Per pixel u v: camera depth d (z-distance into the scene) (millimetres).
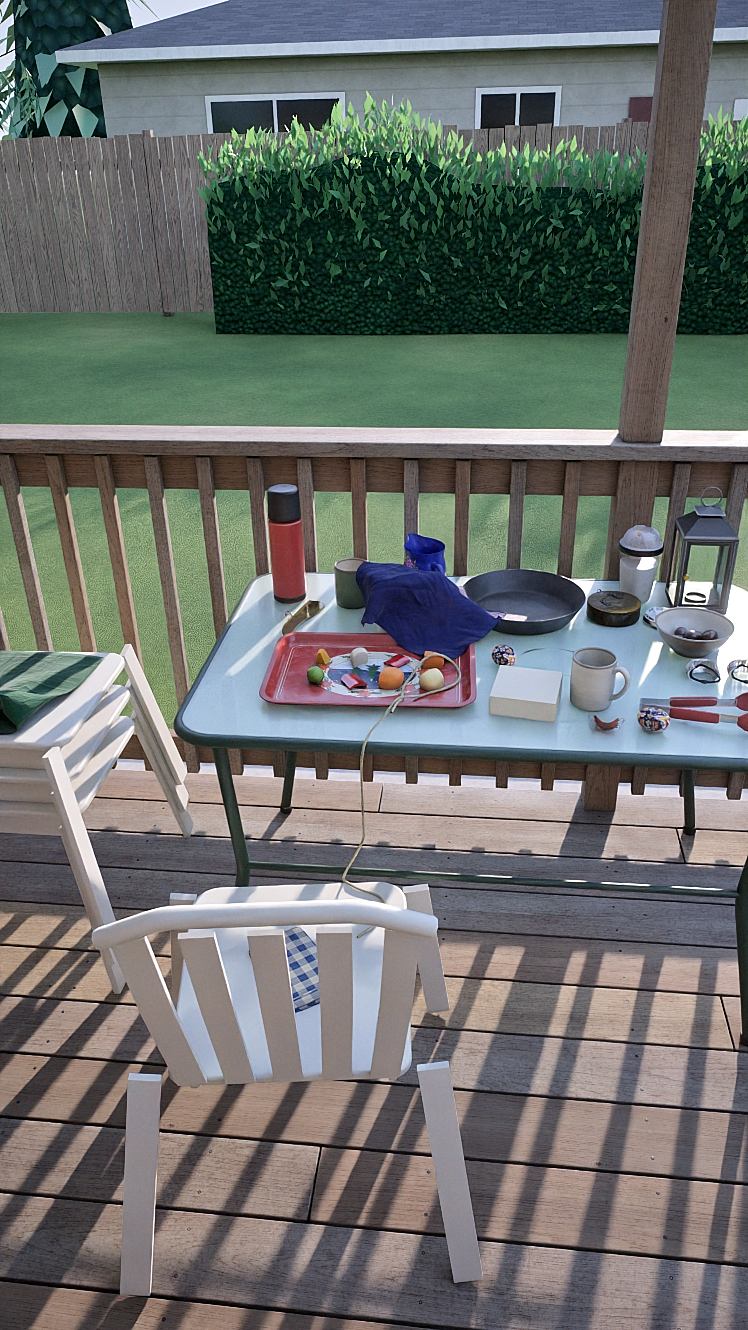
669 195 1899
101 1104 1858
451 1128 1460
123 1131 1806
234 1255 1600
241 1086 1887
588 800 2622
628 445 2124
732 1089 1859
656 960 2154
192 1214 1663
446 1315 1511
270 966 1202
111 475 2328
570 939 2215
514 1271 1568
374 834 2566
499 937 2226
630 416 2114
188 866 2467
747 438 2151
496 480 2243
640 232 1991
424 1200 1677
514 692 1733
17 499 2376
